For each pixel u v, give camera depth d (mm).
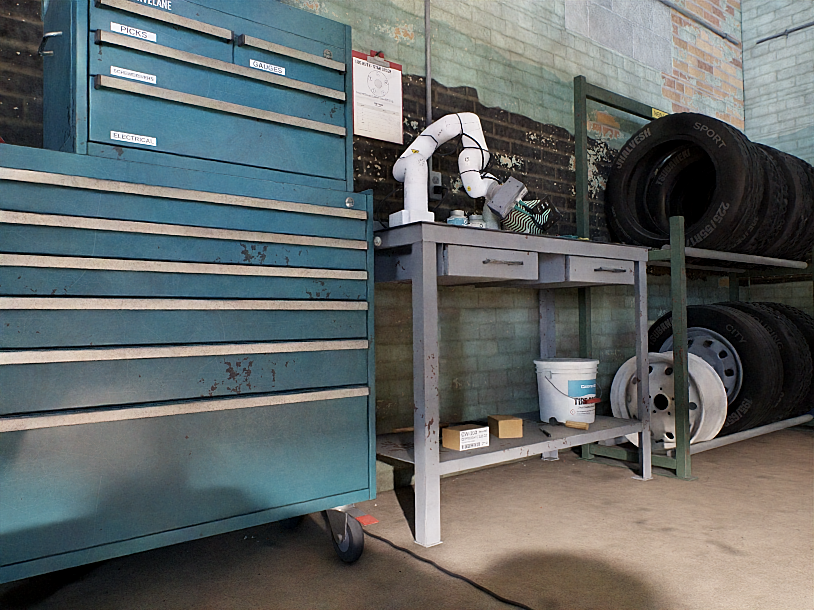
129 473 1260
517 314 2744
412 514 1993
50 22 1487
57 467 1181
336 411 1566
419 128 2430
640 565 1556
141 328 1283
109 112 1276
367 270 1638
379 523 1908
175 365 1323
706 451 2875
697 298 3744
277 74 1516
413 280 1760
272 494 1451
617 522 1888
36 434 1161
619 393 2878
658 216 3215
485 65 2670
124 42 1273
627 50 3360
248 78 1468
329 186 1599
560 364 2358
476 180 2175
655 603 1347
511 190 2157
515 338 2738
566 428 2279
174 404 1295
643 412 2386
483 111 2654
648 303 3406
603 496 2167
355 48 2254
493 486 2317
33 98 1623
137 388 1274
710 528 1823
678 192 3315
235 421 1401
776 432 3325
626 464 2613
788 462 2636
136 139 1307
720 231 2638
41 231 1177
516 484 2341
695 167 3245
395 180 2349
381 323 2286
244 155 1456
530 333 2794
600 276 2235
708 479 2376
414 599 1382
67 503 1189
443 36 2524
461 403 2521
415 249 1754
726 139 2616
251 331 1432
